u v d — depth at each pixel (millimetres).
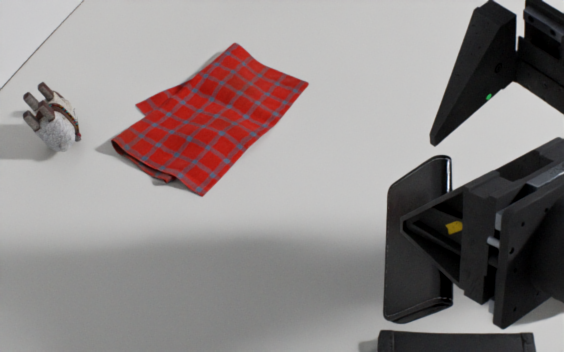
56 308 659
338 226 736
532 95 882
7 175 767
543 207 408
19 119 826
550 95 572
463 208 431
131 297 672
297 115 843
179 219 736
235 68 877
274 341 645
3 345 629
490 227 417
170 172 767
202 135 799
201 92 856
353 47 931
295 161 795
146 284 682
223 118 823
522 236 404
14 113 832
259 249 714
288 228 733
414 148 813
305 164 792
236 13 972
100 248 708
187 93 854
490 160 804
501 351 622
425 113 853
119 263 697
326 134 824
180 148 794
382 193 767
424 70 906
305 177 780
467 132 833
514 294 418
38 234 716
